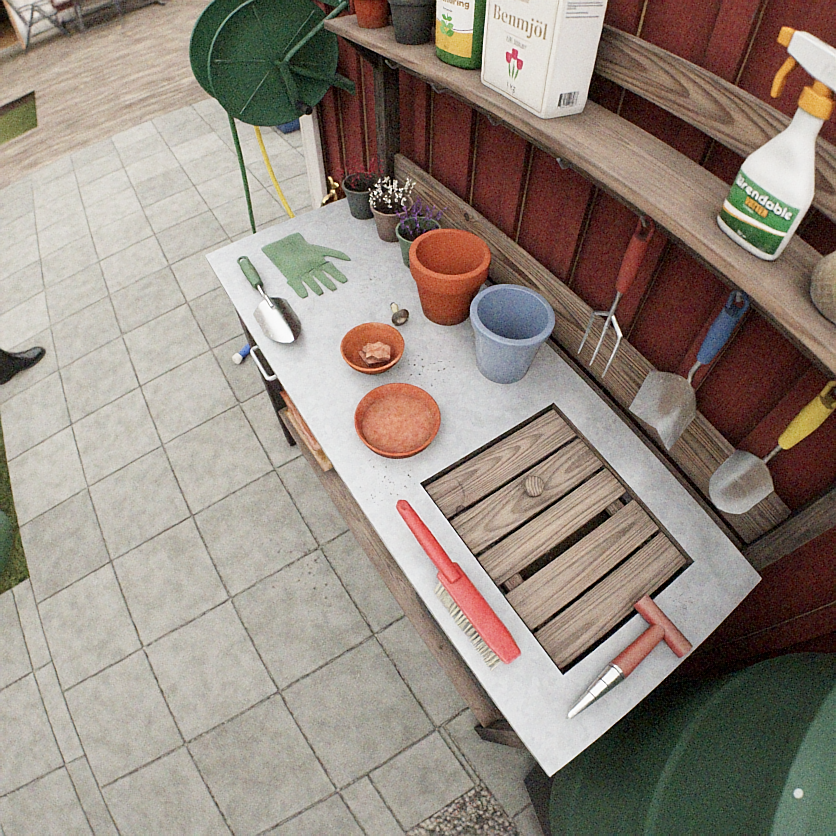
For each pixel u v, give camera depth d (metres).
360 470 0.870
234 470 1.850
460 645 0.724
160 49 4.483
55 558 1.648
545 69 0.555
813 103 0.337
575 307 0.919
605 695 0.682
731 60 0.467
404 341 1.016
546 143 0.602
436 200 1.133
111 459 1.865
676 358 0.841
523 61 0.577
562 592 0.774
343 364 0.985
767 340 0.659
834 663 0.490
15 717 1.343
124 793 1.262
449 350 1.005
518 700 0.682
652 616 0.715
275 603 1.604
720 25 0.450
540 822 1.254
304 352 1.001
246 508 1.774
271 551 1.696
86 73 4.303
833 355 0.411
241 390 2.035
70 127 3.521
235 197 2.757
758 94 0.481
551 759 0.637
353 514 1.512
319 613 1.591
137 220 2.680
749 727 0.501
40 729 1.334
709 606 0.745
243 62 1.044
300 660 1.513
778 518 0.710
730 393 0.769
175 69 4.051
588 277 0.936
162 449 1.892
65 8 5.520
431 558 0.725
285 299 1.075
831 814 0.330
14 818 1.167
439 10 0.651
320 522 1.753
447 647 1.318
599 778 0.783
